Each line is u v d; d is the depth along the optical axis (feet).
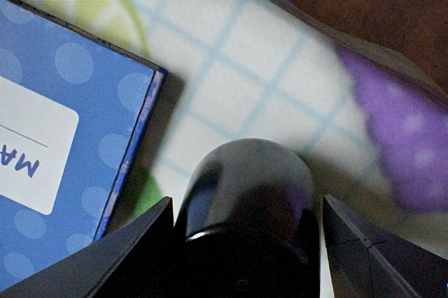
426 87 0.660
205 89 0.574
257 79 0.558
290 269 0.348
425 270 0.257
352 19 2.808
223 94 0.573
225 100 0.576
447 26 2.742
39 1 0.559
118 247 0.305
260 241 0.343
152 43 0.559
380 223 0.616
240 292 0.358
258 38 0.537
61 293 0.240
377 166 0.582
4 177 0.643
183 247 0.358
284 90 0.559
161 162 0.628
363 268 0.308
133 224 0.355
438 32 2.764
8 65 0.568
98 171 0.614
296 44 0.533
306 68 0.543
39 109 0.588
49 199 0.647
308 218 0.404
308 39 0.530
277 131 0.583
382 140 0.566
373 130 0.563
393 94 0.540
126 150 0.599
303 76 0.548
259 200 0.380
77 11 0.557
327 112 0.562
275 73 0.552
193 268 0.360
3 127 0.608
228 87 0.568
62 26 0.538
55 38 0.544
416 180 0.582
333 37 0.658
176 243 0.365
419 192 0.588
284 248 0.343
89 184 0.625
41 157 0.619
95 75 0.556
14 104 0.591
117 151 0.596
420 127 0.552
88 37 0.561
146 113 0.570
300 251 0.348
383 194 0.597
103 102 0.570
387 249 0.290
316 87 0.551
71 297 0.235
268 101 0.568
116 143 0.592
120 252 0.296
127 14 0.549
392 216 0.609
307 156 0.591
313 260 0.361
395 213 0.606
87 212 0.646
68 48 0.547
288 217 0.375
